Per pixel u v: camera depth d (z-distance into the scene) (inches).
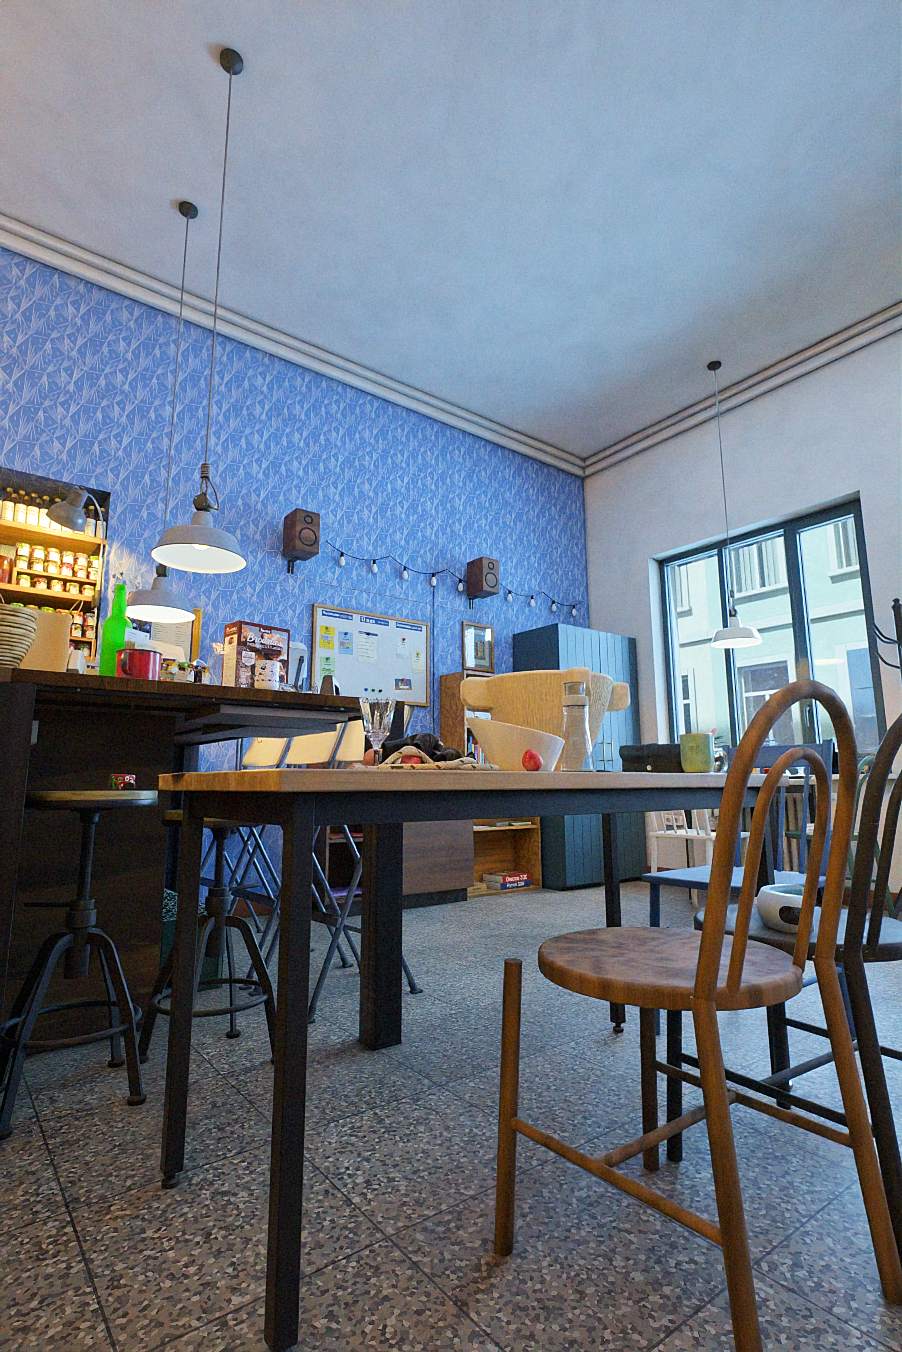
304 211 134.92
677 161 124.45
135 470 147.63
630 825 202.12
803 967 40.22
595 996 37.95
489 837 192.34
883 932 49.58
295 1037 35.99
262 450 166.96
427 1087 64.75
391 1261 41.11
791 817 168.41
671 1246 42.33
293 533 159.84
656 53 106.04
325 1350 34.66
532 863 191.05
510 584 212.97
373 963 75.74
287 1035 35.74
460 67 107.97
